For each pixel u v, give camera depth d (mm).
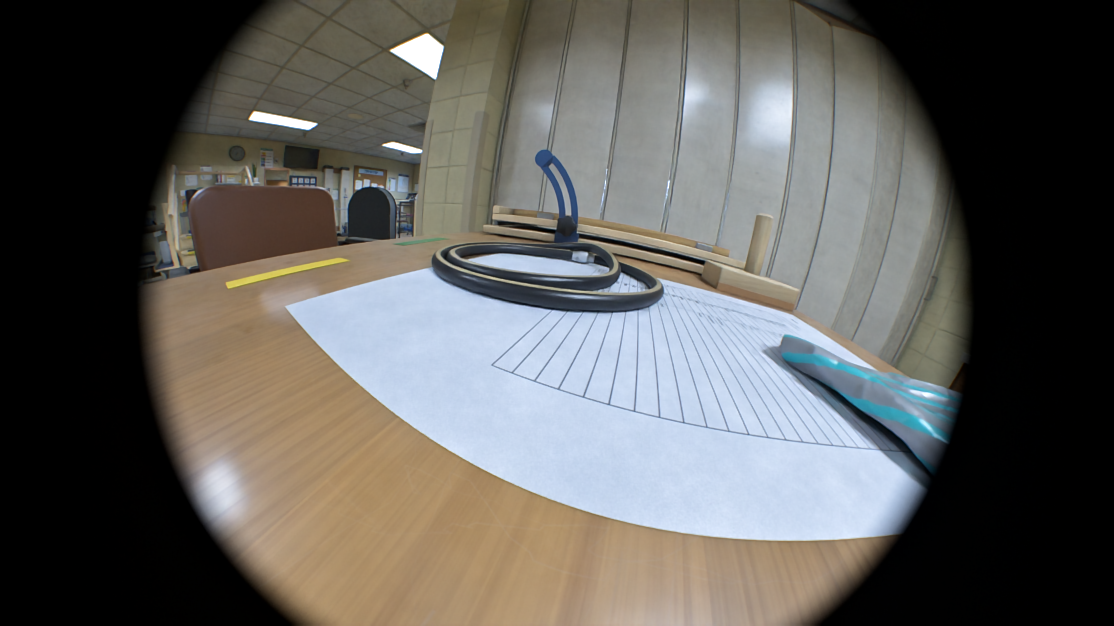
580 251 297
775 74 589
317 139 3126
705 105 772
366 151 4673
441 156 1051
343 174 4430
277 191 361
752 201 849
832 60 443
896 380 60
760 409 65
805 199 742
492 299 138
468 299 132
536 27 843
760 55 586
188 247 848
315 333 69
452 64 873
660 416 64
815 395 71
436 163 1070
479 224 1205
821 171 678
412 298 120
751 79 660
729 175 873
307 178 3570
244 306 67
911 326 605
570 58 845
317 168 3695
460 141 1000
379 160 5464
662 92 806
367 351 69
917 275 519
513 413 59
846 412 57
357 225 2031
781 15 435
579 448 51
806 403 66
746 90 693
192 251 833
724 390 77
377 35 1028
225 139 1587
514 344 94
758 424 58
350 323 83
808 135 633
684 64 712
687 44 668
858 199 611
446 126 993
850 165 590
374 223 2105
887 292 649
